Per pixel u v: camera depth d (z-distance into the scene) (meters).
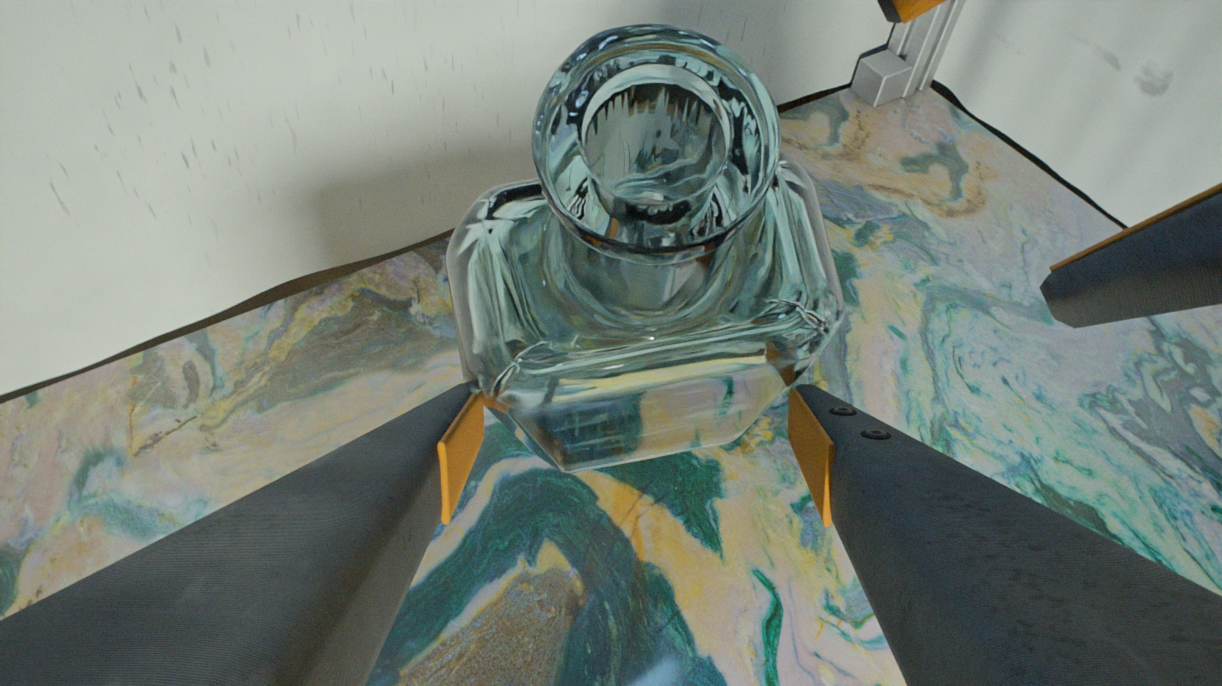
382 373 0.644
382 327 0.671
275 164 0.611
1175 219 0.116
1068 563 0.096
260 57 0.551
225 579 0.093
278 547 0.101
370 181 0.659
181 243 0.607
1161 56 0.737
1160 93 0.749
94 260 0.578
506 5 0.624
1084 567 0.095
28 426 0.593
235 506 0.113
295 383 0.633
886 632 0.110
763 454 0.628
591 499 0.594
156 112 0.535
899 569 0.105
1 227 0.526
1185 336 0.735
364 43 0.577
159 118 0.539
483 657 0.522
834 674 0.533
